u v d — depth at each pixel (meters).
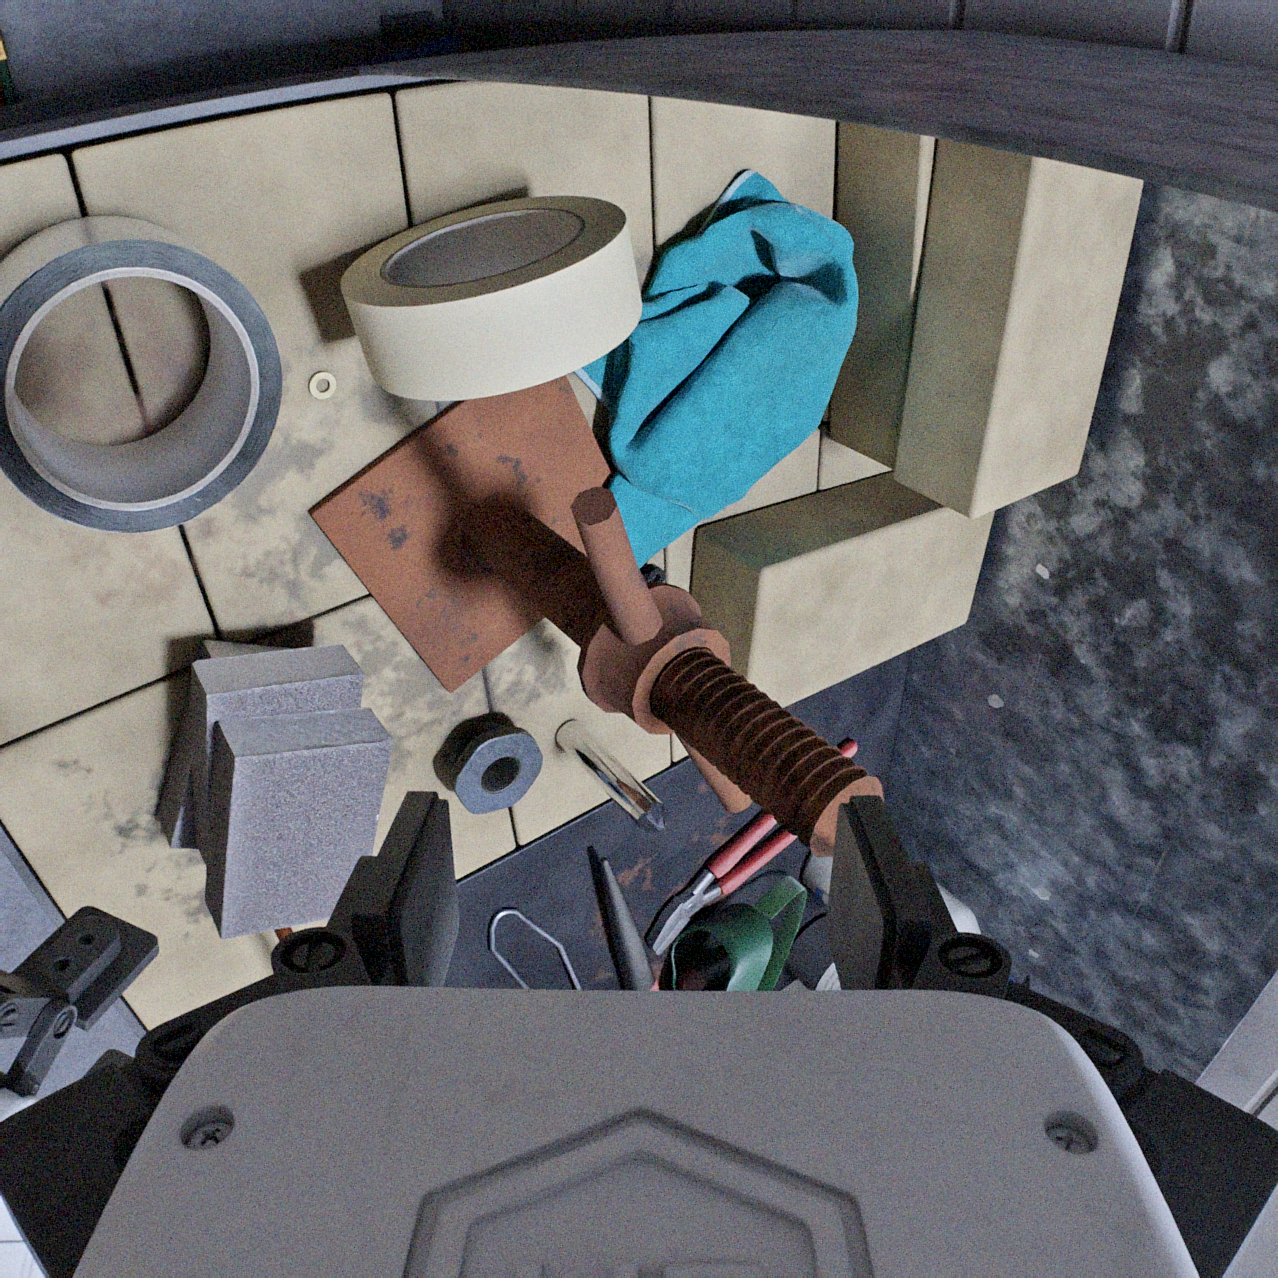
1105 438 0.579
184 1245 0.068
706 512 0.534
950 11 0.570
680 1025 0.096
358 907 0.133
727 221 0.456
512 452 0.466
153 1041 0.113
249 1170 0.076
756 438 0.518
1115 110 0.185
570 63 0.281
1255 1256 0.750
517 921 0.660
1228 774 0.589
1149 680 0.619
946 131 0.155
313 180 0.350
